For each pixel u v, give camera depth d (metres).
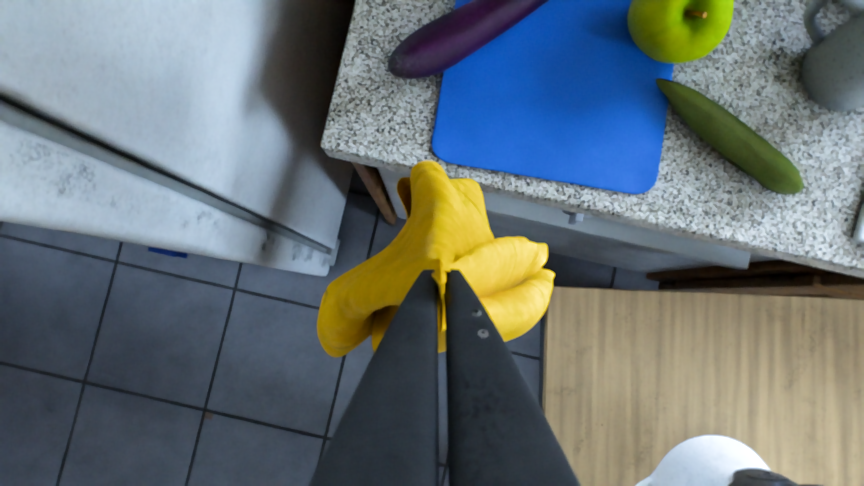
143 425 1.493
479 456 0.118
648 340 0.691
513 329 0.254
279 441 1.493
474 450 0.120
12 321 1.508
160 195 0.517
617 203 0.614
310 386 1.503
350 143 0.617
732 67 0.625
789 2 0.630
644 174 0.612
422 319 0.152
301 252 1.091
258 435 1.494
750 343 0.691
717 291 1.169
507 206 0.798
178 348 1.507
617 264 1.348
